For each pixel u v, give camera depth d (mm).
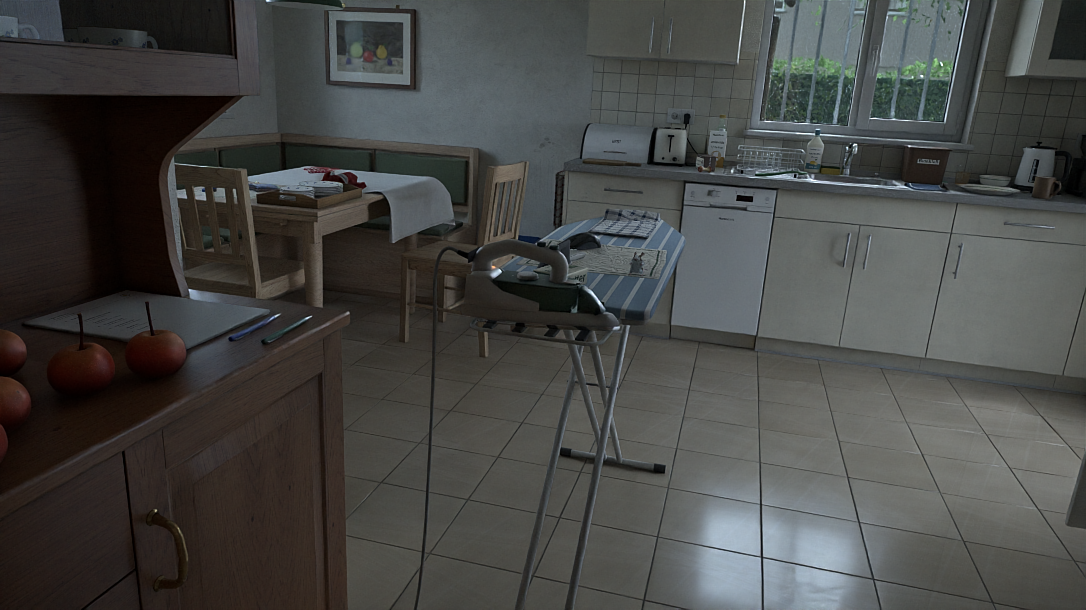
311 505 1307
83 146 1271
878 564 2172
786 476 2650
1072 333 3470
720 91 4124
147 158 1297
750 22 3995
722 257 3790
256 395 1108
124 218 1343
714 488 2543
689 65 4131
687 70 4141
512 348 3782
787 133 4062
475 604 1913
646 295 1534
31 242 1199
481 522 2270
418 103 4597
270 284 3080
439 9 4413
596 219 2396
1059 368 3523
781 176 3797
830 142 4045
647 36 3827
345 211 3209
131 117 1284
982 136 3849
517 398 3183
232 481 1079
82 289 1305
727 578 2071
